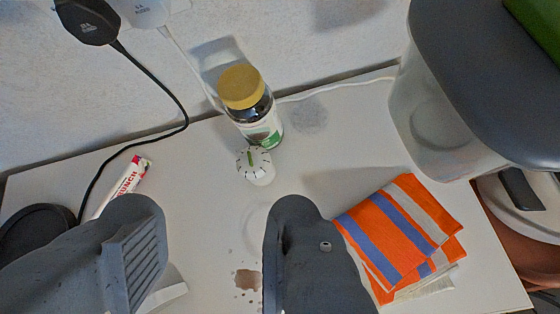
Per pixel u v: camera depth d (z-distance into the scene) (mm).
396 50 408
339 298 66
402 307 299
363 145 377
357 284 73
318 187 368
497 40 128
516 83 118
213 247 367
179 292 325
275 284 95
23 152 462
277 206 117
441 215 321
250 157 320
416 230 309
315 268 80
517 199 317
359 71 441
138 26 243
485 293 288
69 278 79
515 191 319
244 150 338
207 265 360
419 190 335
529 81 117
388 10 327
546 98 113
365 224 313
